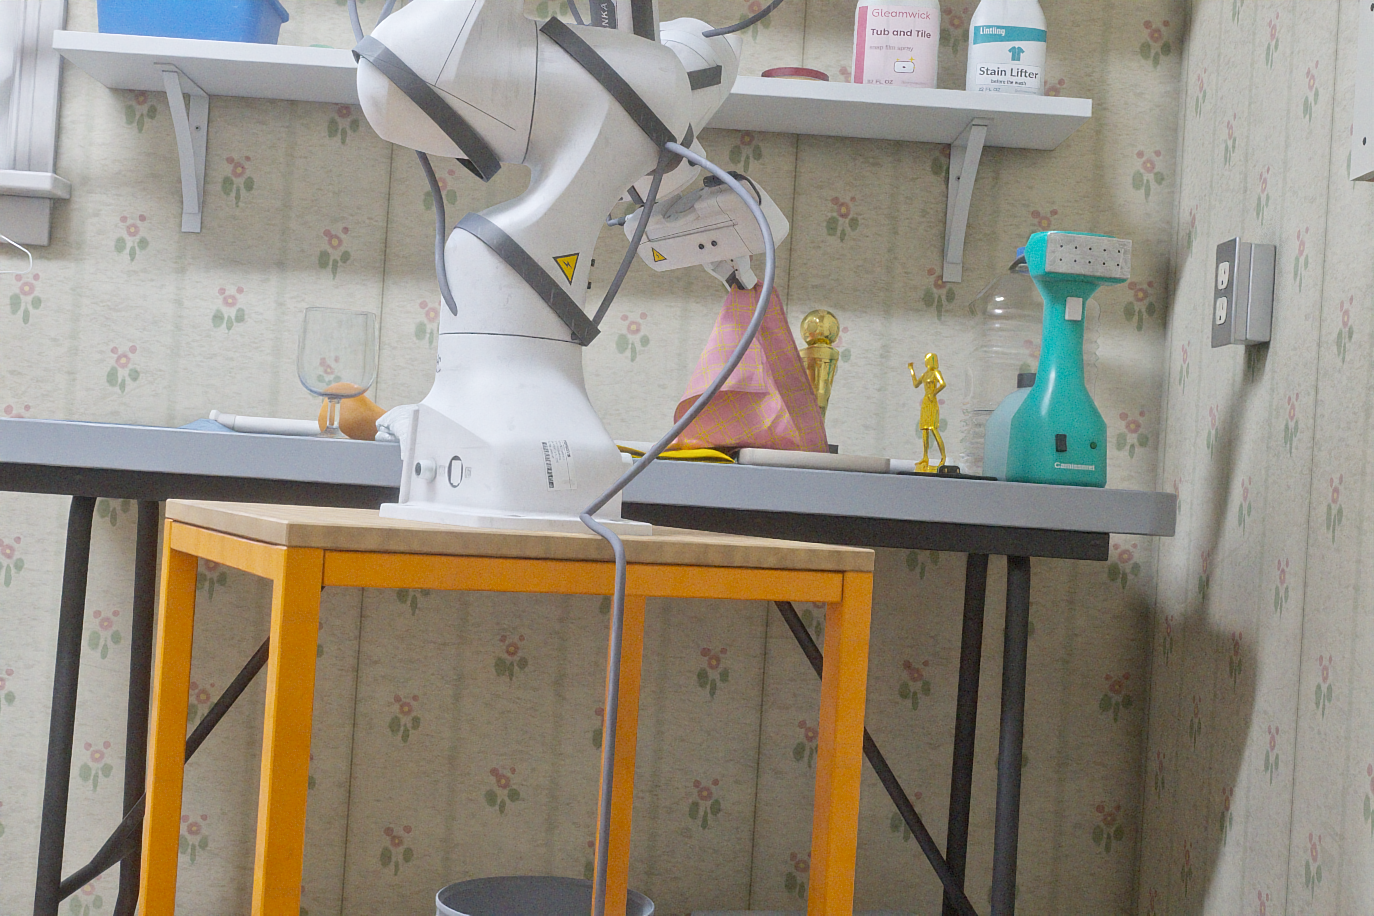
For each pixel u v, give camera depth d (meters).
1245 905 1.874
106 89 2.303
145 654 2.154
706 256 1.899
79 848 2.290
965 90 2.317
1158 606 2.267
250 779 2.293
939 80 2.316
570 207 1.341
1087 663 2.309
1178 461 2.220
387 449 1.790
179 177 2.303
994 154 2.316
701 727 2.301
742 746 2.302
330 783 2.295
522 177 2.308
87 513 1.896
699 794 2.300
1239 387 2.002
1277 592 1.838
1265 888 1.818
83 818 2.290
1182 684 2.144
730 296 1.917
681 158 1.704
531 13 2.311
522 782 2.298
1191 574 2.136
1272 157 1.940
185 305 2.301
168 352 2.300
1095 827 2.306
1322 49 1.809
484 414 1.289
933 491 1.796
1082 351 1.922
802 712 2.303
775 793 2.301
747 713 2.302
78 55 2.122
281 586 1.106
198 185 2.300
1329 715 1.677
